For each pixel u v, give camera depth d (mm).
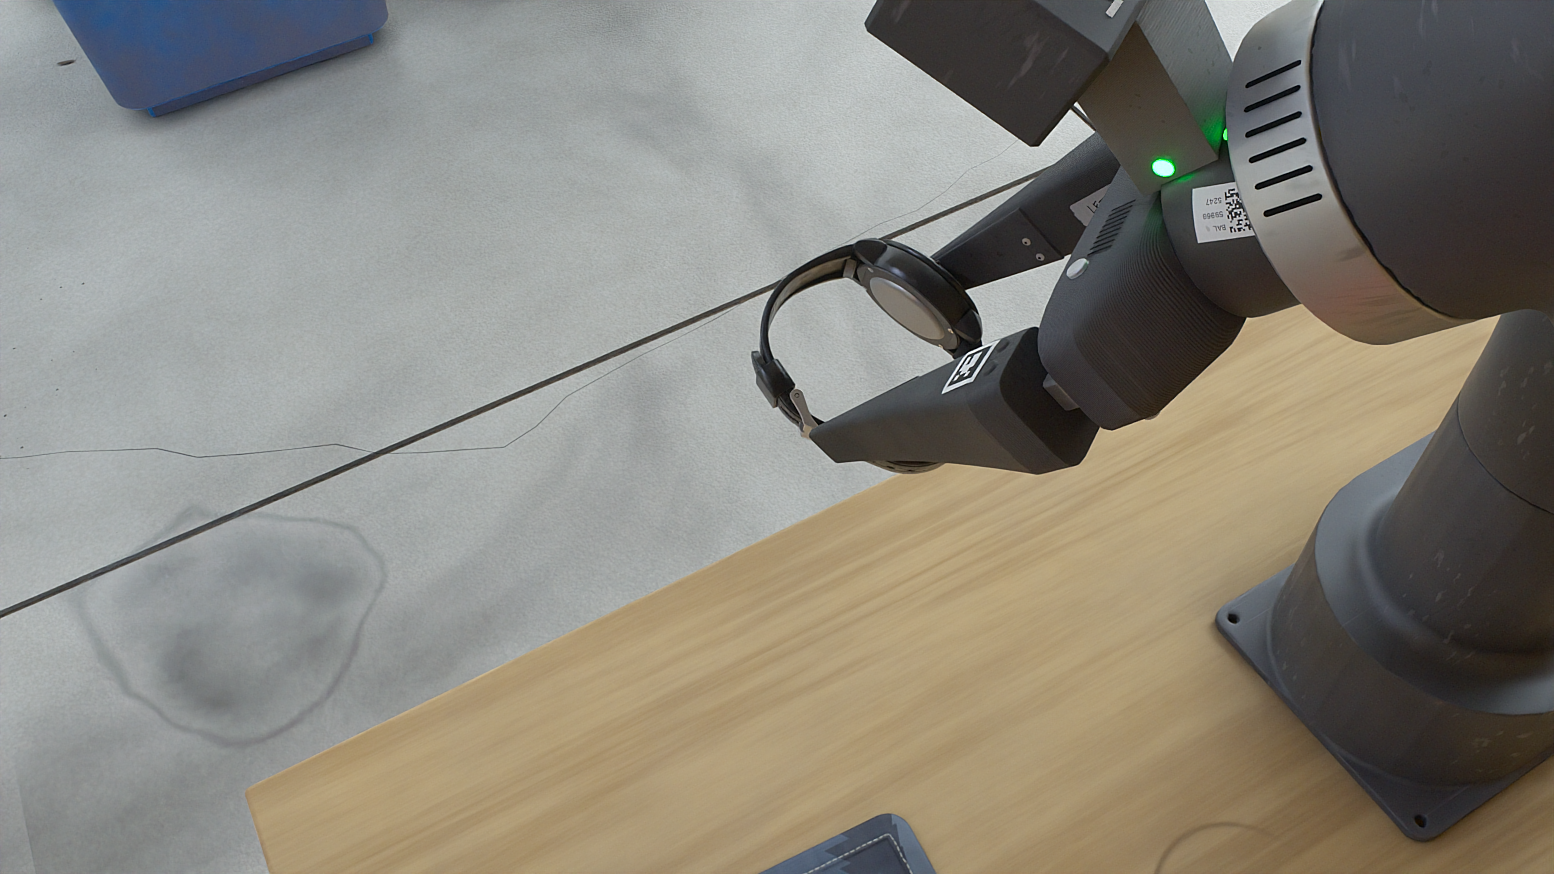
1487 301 253
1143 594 629
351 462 1778
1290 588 585
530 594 1640
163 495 1755
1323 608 542
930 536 654
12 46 2384
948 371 336
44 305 1979
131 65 2121
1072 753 582
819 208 2047
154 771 1514
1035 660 610
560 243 2020
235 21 2154
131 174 2156
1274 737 583
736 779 580
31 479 1779
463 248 2021
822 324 1899
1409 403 693
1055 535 651
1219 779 572
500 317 1930
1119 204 317
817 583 639
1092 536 650
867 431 376
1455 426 472
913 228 2024
